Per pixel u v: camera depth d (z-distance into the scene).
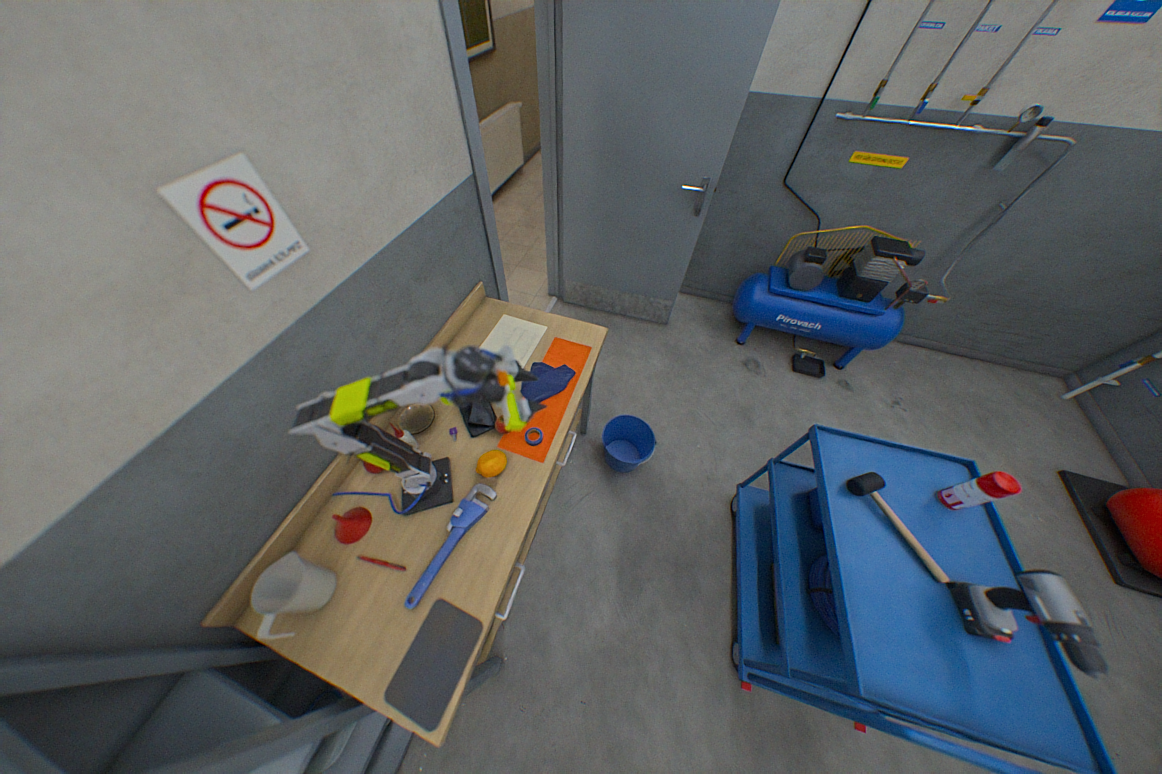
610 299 2.616
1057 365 2.286
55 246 0.437
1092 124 1.489
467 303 1.386
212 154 0.552
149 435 0.577
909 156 1.766
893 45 1.514
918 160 1.766
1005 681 0.807
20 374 0.439
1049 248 1.850
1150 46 1.304
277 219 0.664
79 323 0.473
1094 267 1.845
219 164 0.561
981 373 2.361
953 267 1.977
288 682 1.030
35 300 0.434
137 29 0.449
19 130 0.392
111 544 0.570
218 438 0.677
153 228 0.513
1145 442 1.885
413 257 1.046
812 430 1.201
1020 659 0.831
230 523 0.747
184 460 0.634
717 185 2.174
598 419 2.145
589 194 2.038
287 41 0.602
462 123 1.083
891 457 1.145
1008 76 1.470
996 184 1.733
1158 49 1.303
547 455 1.065
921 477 1.103
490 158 3.457
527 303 2.799
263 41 0.572
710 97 1.526
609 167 1.886
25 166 0.402
